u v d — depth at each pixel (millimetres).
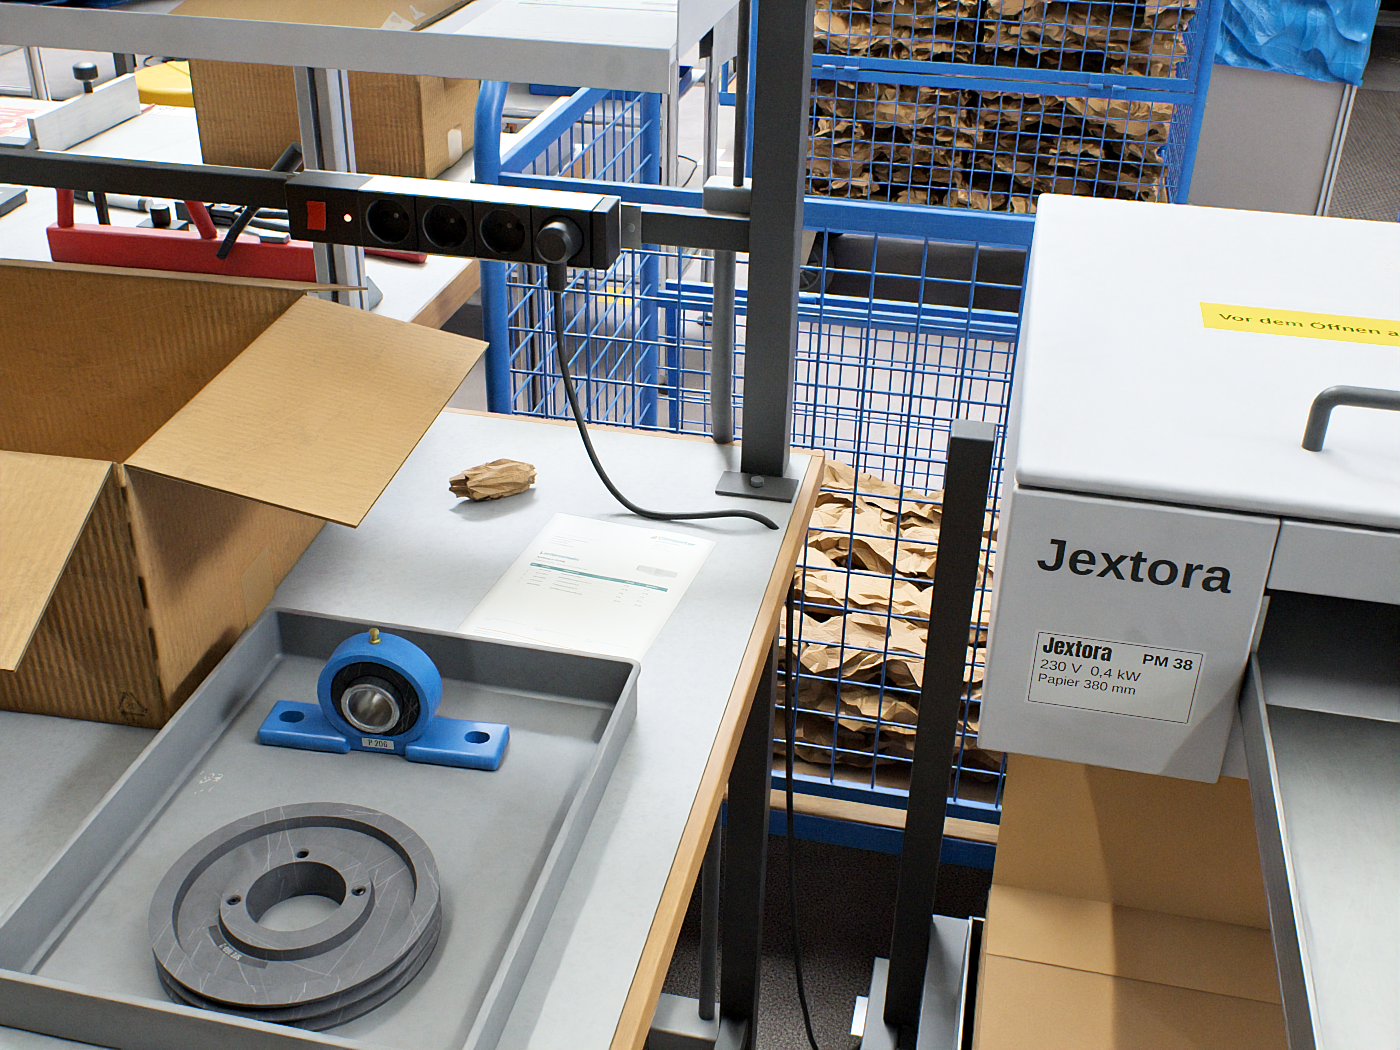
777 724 1943
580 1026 834
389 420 1063
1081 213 1267
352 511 958
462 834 961
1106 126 3680
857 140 3741
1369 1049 690
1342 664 956
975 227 1465
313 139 1468
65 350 1272
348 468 1000
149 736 1048
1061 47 3526
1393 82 6314
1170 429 914
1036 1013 1350
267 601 1190
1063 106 3705
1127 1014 1351
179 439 988
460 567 1248
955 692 1494
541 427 1474
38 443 1324
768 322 1314
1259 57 4238
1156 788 1453
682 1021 1859
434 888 883
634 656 1141
